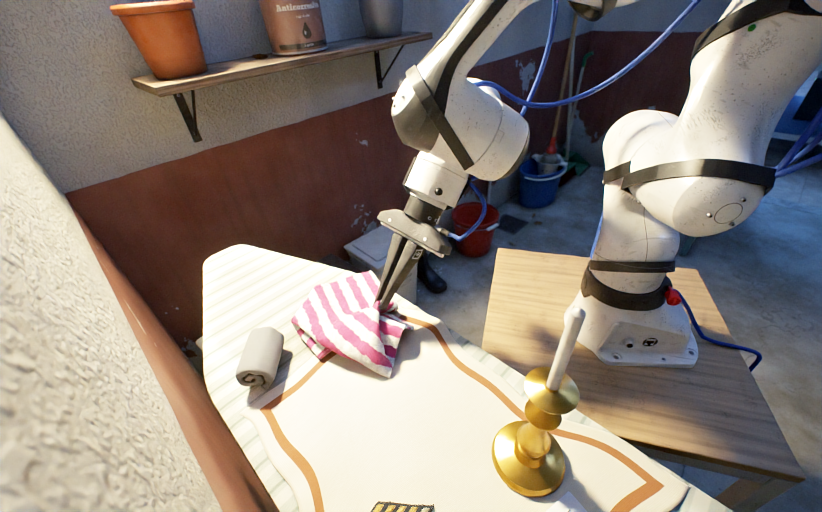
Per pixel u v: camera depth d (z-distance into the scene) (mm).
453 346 584
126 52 873
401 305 669
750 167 372
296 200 1382
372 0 1121
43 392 156
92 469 152
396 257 577
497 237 2301
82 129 871
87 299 359
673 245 526
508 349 668
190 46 822
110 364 284
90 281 442
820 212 2267
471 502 408
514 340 683
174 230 1111
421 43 1513
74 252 470
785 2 339
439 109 379
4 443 112
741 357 620
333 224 1564
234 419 510
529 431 390
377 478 434
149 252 1086
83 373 216
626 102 2654
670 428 534
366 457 456
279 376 563
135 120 937
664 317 590
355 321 569
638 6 2344
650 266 523
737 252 2021
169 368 610
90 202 938
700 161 388
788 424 1267
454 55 365
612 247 550
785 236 2105
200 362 1365
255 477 786
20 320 181
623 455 436
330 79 1283
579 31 2451
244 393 543
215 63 994
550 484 405
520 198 2580
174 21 776
